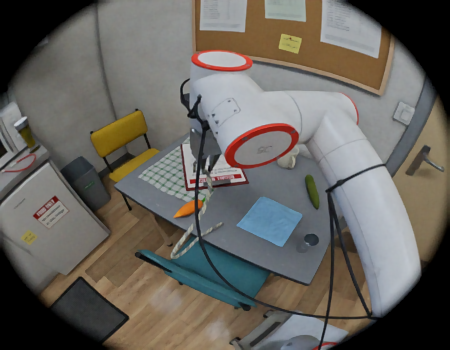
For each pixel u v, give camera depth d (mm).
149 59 980
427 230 693
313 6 411
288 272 528
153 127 1420
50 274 940
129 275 1116
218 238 625
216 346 753
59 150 1268
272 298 1020
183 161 889
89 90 1256
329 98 220
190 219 678
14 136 619
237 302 665
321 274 1119
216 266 785
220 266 786
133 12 743
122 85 1267
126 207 1546
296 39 559
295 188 784
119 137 1117
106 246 1266
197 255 824
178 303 994
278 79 739
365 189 175
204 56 241
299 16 474
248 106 192
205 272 762
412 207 710
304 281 499
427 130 477
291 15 485
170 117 1249
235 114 193
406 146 577
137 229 1400
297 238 618
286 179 820
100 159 1690
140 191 766
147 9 702
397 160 641
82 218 1028
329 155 208
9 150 616
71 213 942
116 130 1079
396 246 139
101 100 1405
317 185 795
